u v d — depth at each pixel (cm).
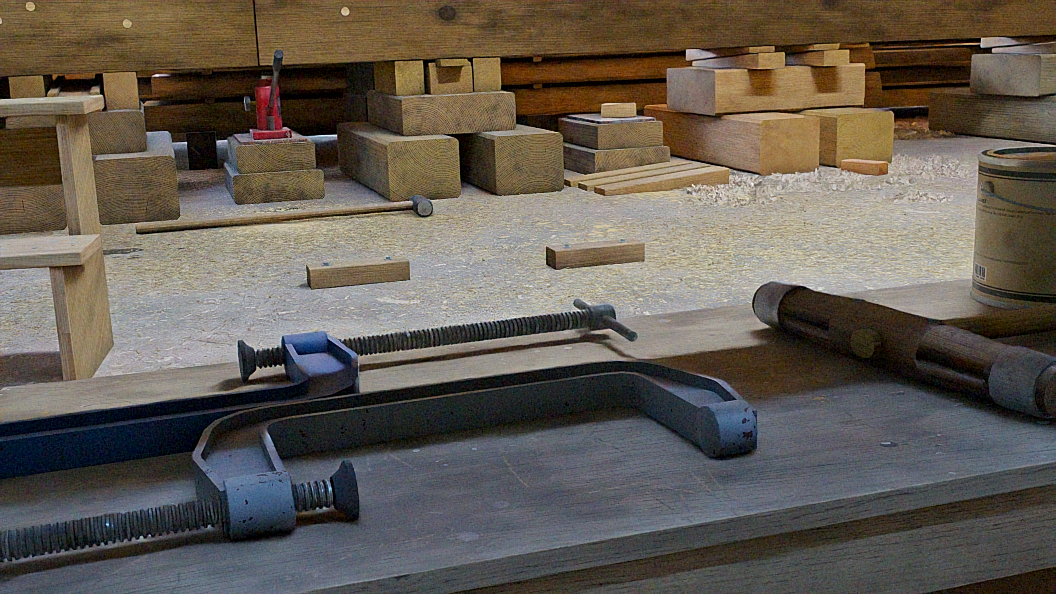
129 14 368.0
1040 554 83.6
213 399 92.2
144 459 87.3
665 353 111.0
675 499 76.7
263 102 393.0
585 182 395.5
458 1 399.8
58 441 85.1
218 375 108.6
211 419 88.6
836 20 446.7
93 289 196.1
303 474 83.2
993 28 469.7
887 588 79.8
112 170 348.4
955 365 93.5
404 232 320.4
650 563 73.4
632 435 89.0
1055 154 126.7
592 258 265.8
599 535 71.6
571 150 444.5
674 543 72.7
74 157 188.7
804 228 306.0
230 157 415.6
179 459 87.1
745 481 79.3
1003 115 507.7
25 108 183.4
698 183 388.5
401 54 397.4
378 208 348.3
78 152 192.0
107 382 107.5
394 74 400.0
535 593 71.3
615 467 82.6
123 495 80.5
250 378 107.3
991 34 469.9
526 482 80.4
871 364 103.9
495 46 407.1
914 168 415.4
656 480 80.0
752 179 398.9
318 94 535.6
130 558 70.6
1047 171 118.2
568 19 413.3
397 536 72.4
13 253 174.5
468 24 402.5
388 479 81.8
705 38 431.3
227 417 87.2
